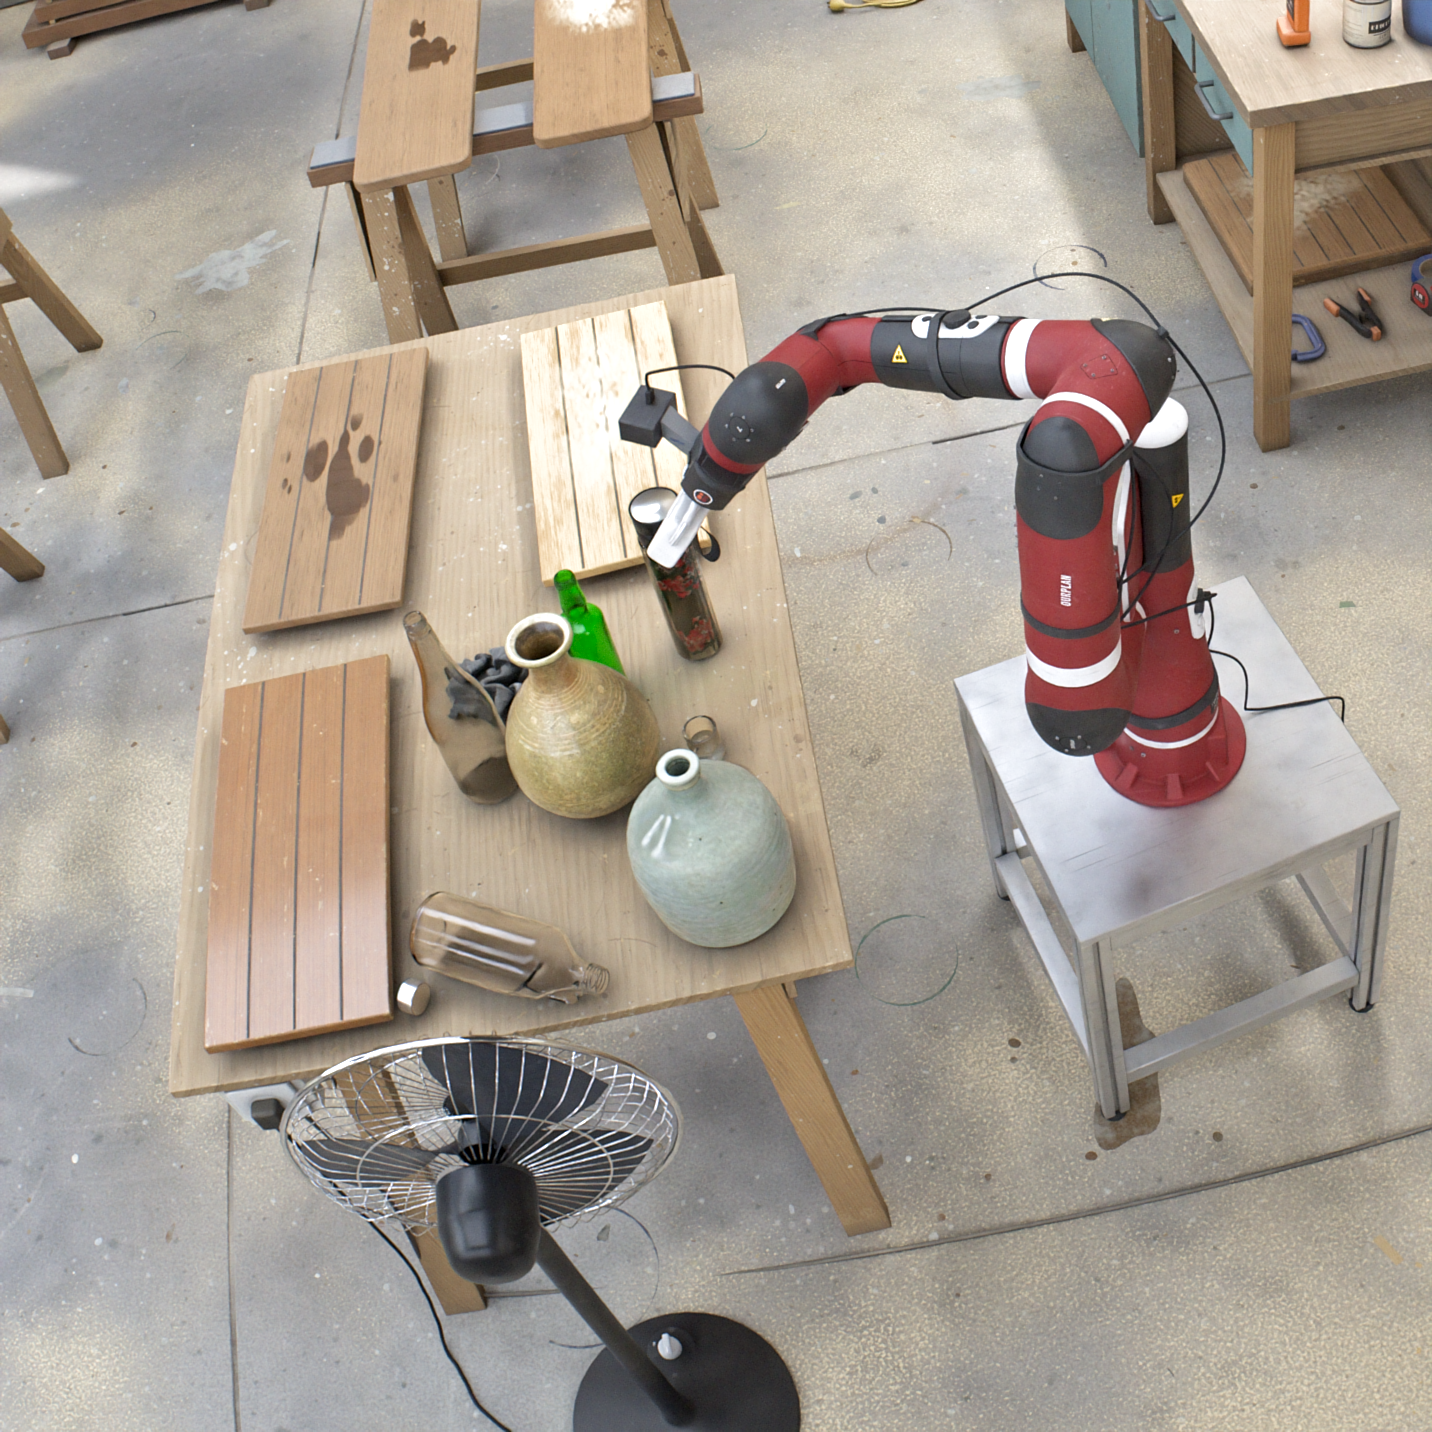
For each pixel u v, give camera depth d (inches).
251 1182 92.12
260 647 88.19
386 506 94.46
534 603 91.04
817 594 130.15
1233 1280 90.83
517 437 101.01
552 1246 66.66
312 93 187.13
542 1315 87.63
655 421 77.33
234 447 142.33
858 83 184.99
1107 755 92.43
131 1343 82.79
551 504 94.67
